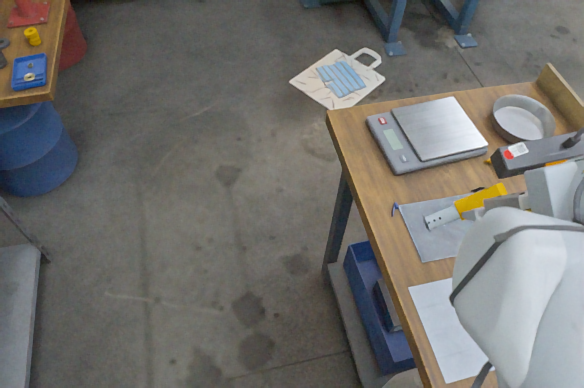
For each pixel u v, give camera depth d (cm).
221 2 285.8
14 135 164.5
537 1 306.2
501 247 28.6
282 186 200.9
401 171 91.1
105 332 158.9
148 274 172.9
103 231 183.3
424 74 251.7
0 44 156.6
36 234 181.0
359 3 291.9
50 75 147.5
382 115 99.8
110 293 167.7
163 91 234.3
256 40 263.7
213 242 182.4
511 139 98.1
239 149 212.9
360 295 144.3
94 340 157.0
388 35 262.6
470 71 255.2
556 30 285.8
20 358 140.5
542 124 102.9
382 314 148.7
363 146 97.0
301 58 255.6
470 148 93.5
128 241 181.1
